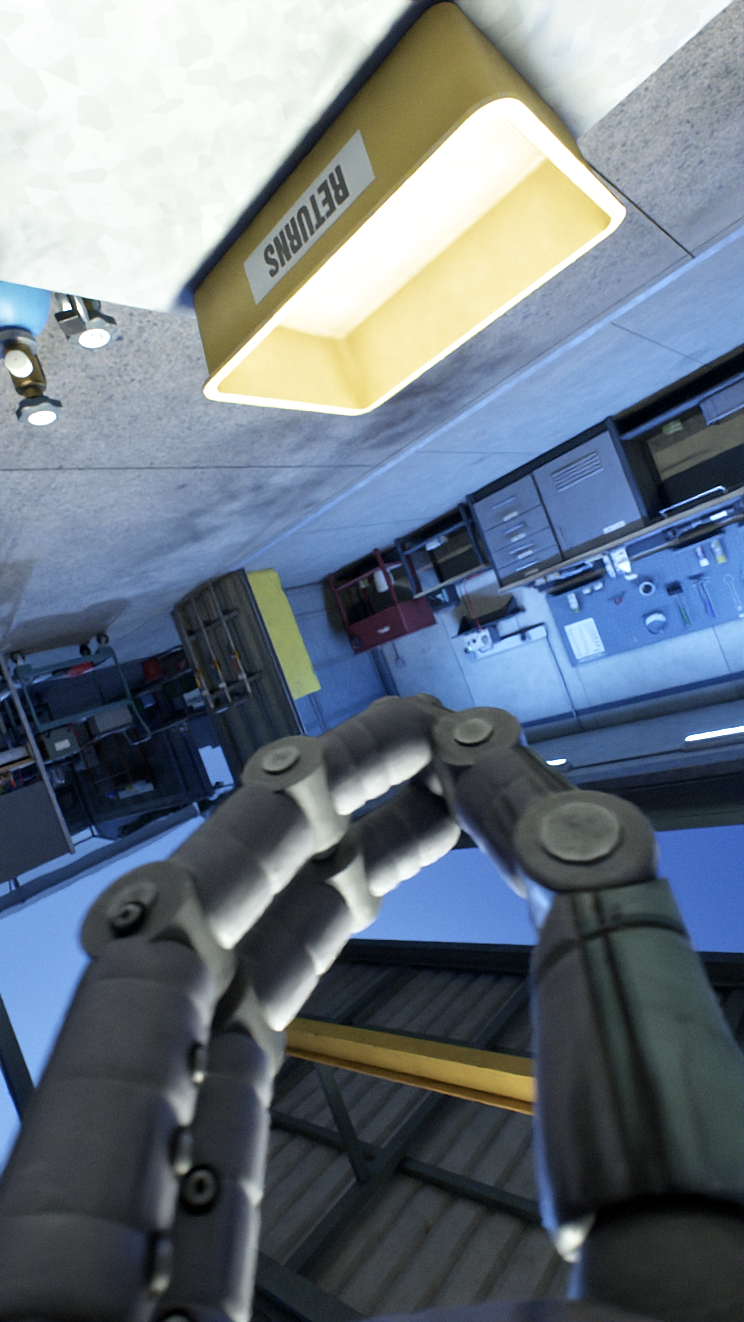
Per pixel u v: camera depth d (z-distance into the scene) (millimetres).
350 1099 3691
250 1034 69
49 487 2492
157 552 3842
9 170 384
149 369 1967
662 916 54
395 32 389
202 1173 55
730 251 2670
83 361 1811
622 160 1822
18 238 433
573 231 545
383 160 409
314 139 443
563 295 2509
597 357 3334
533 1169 2774
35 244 443
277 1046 73
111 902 64
